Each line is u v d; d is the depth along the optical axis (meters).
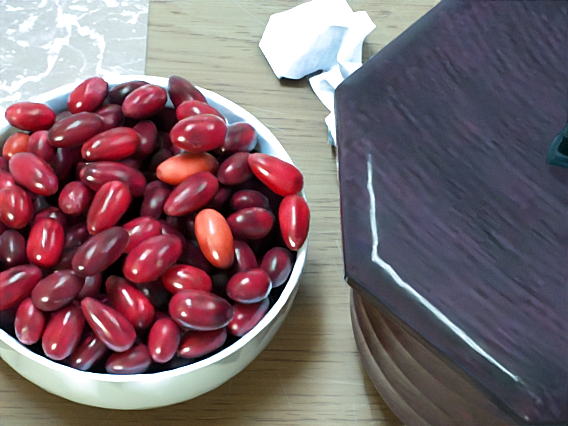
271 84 0.722
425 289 0.505
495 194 0.527
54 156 0.605
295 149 0.702
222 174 0.600
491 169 0.533
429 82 0.553
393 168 0.531
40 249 0.573
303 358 0.642
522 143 0.540
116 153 0.594
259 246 0.612
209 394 0.630
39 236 0.575
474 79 0.555
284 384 0.635
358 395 0.634
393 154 0.534
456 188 0.528
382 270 0.509
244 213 0.592
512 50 0.564
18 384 0.627
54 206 0.594
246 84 0.721
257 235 0.595
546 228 0.521
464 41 0.565
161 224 0.592
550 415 0.486
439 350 0.499
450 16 0.571
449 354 0.497
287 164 0.600
